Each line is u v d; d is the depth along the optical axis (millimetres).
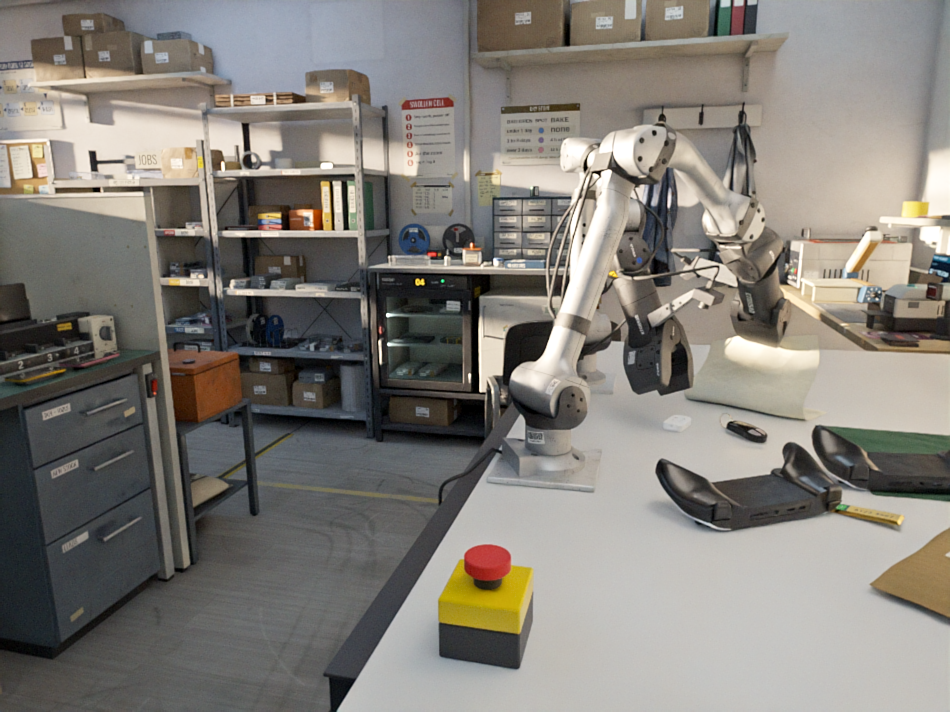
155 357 2168
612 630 591
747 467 955
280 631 2033
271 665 1882
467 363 3454
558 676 534
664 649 565
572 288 921
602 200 921
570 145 1296
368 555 2473
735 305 1184
